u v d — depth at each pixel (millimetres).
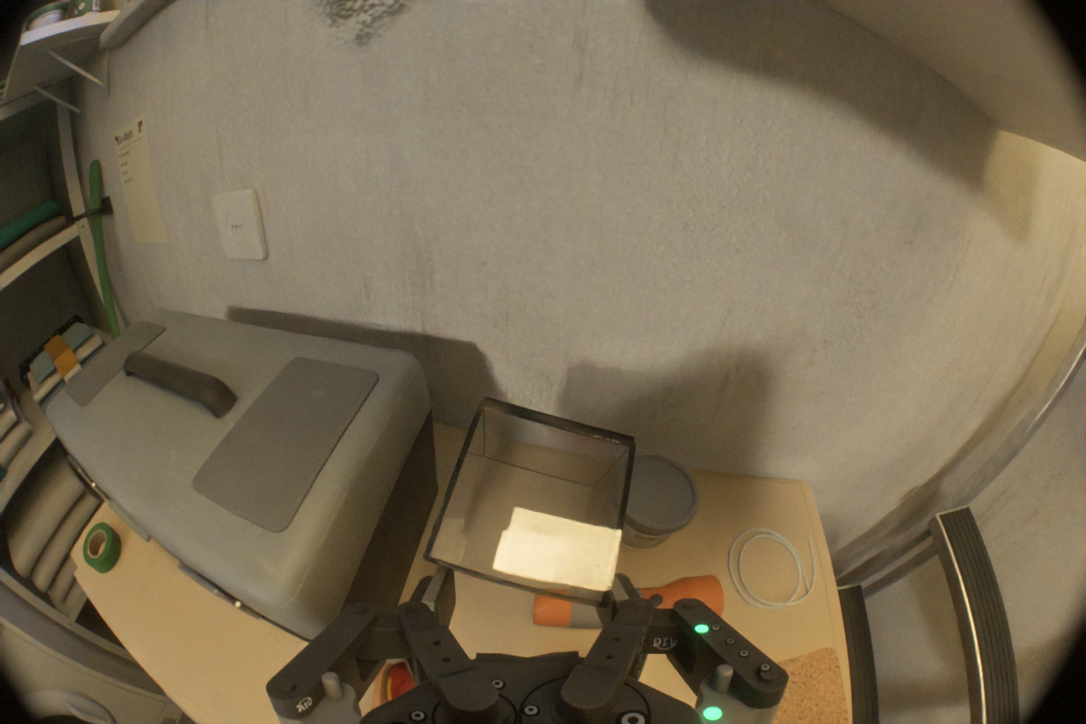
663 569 311
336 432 197
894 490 377
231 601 141
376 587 213
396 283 347
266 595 118
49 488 325
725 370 329
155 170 309
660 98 212
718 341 313
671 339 323
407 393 248
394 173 282
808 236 239
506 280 323
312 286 371
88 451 137
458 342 374
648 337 327
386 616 108
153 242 386
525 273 316
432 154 268
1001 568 162
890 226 208
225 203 313
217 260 379
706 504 372
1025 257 145
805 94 178
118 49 183
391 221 309
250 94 245
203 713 132
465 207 290
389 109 249
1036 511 133
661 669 230
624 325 325
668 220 264
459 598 280
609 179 256
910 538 316
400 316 370
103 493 171
